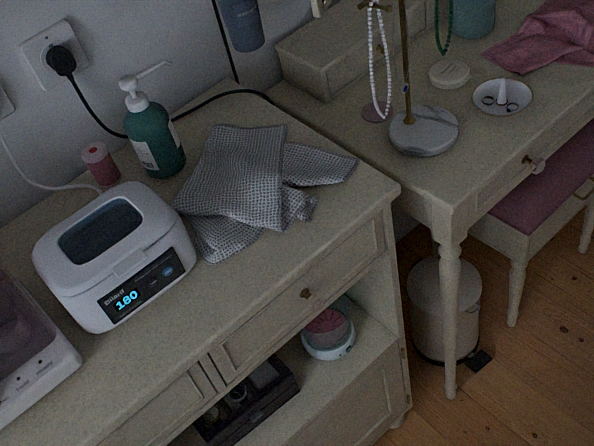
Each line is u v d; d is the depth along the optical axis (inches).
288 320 38.40
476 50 48.64
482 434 60.98
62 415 32.09
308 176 38.59
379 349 49.74
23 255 39.38
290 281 35.24
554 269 70.54
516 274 60.06
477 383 64.15
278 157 39.94
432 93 46.56
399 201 46.25
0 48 36.44
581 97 43.78
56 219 40.82
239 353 36.81
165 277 34.42
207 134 43.29
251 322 35.99
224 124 42.49
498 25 50.01
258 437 47.11
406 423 62.93
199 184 38.90
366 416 54.87
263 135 41.94
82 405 32.23
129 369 33.04
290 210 37.14
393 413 57.91
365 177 38.33
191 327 33.95
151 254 33.06
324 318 50.07
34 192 42.55
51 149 41.74
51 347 32.79
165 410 34.99
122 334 34.46
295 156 40.03
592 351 64.07
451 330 53.46
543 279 70.02
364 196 37.42
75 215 34.54
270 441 46.76
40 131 40.60
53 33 37.58
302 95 49.02
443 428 61.99
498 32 49.49
